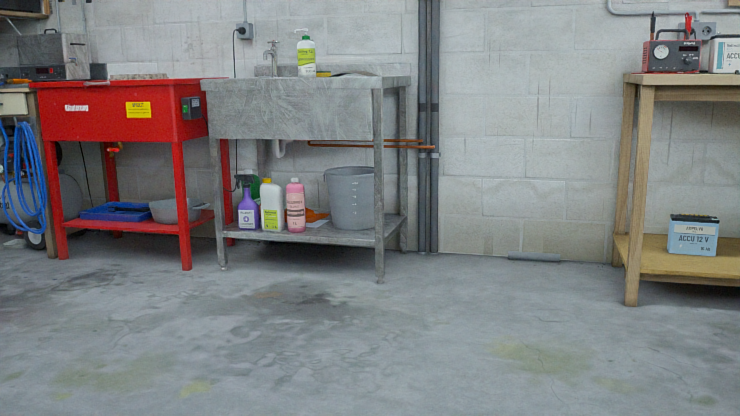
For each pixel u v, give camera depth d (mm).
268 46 3205
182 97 2829
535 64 2866
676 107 2739
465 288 2662
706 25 2586
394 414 1691
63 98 2922
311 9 3100
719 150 2728
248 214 2883
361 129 2587
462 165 3064
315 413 1702
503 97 2939
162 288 2719
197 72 3350
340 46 3100
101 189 3693
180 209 2889
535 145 2946
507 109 2946
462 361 1994
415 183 3151
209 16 3259
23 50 3278
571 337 2154
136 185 3618
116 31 3432
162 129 2808
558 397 1760
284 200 3374
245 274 2894
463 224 3129
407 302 2513
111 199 3518
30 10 3447
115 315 2416
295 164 3309
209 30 3275
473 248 3142
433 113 2992
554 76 2854
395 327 2270
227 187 3293
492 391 1802
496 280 2756
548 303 2473
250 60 3249
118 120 2863
